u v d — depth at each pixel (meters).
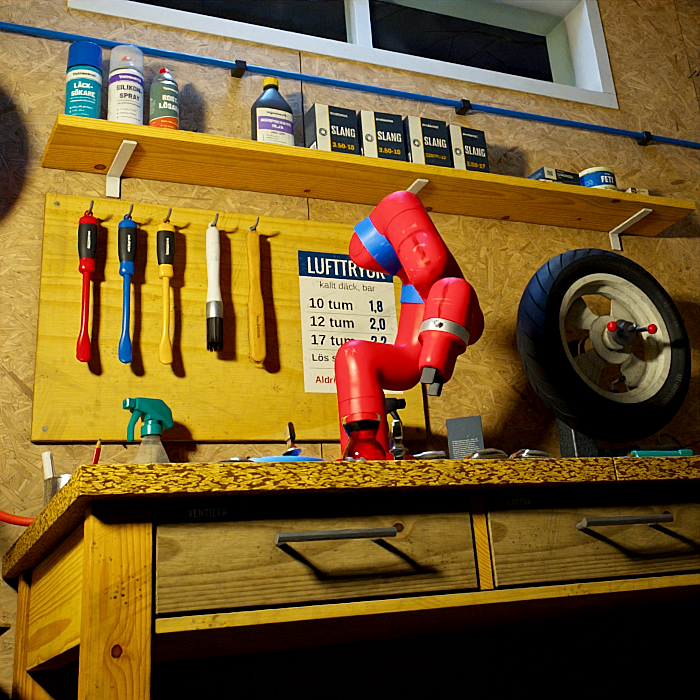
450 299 1.650
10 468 1.756
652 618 2.233
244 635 1.381
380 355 1.816
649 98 2.943
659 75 3.006
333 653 1.884
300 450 1.507
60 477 1.681
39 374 1.826
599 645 2.146
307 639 1.611
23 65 2.074
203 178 2.121
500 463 1.477
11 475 1.752
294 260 2.164
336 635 1.610
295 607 1.292
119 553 1.216
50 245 1.931
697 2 3.243
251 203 2.190
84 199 2.000
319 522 1.348
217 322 1.970
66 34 2.107
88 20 2.186
